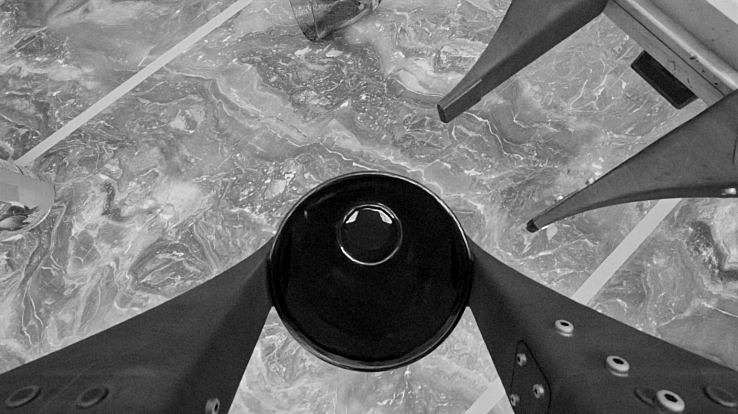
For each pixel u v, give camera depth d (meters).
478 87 0.164
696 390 0.065
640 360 0.072
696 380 0.067
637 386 0.065
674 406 0.059
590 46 0.444
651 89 0.424
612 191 0.135
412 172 0.411
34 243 0.411
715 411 0.061
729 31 0.131
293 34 0.469
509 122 0.422
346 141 0.426
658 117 0.415
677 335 0.354
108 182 0.426
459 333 0.364
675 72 0.163
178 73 0.462
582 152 0.408
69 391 0.065
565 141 0.412
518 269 0.377
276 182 0.416
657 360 0.072
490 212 0.395
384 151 0.420
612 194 0.135
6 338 0.384
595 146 0.409
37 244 0.410
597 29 0.449
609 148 0.408
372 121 0.431
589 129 0.415
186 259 0.397
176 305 0.093
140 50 0.474
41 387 0.066
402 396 0.351
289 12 0.479
